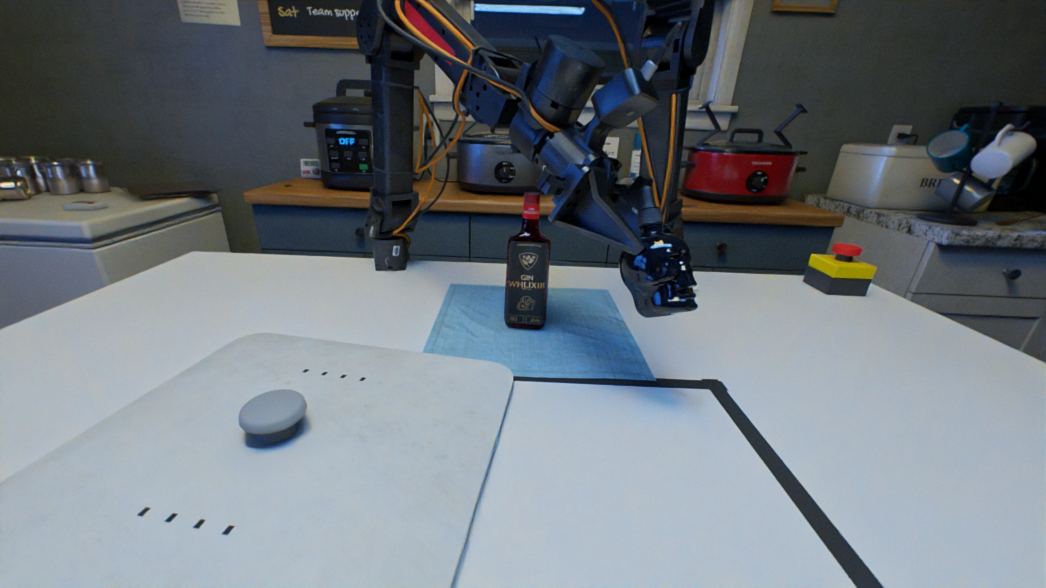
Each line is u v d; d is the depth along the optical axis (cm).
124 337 51.4
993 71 152.6
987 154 111.8
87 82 162.3
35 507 26.6
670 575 26.5
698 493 32.5
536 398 42.9
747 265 138.0
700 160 139.1
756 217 129.5
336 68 158.1
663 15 58.1
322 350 45.5
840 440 38.6
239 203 179.1
